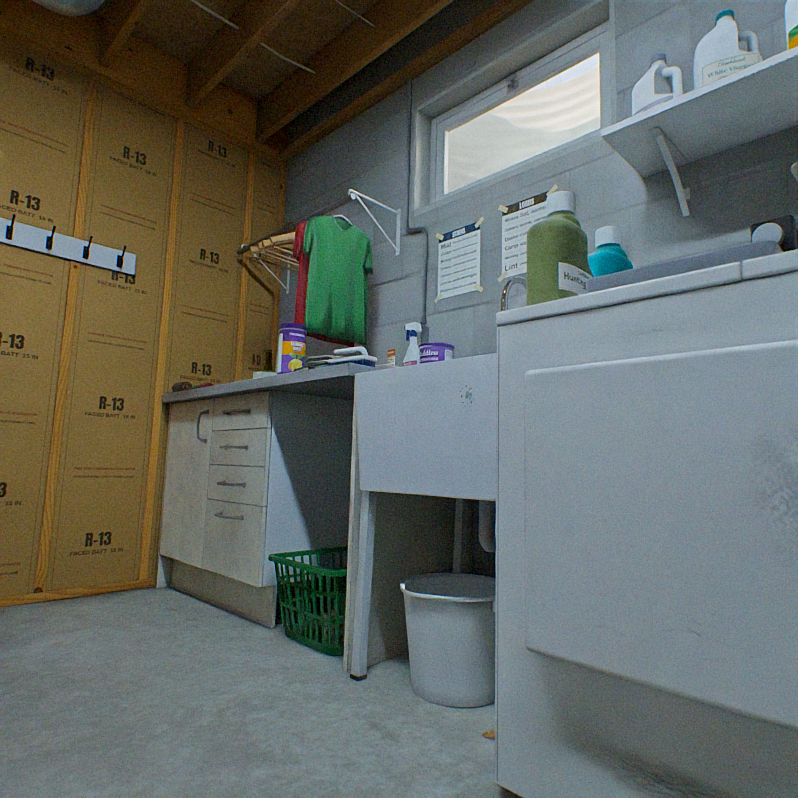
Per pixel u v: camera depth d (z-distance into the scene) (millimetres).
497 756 1026
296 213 3159
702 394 810
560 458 958
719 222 1564
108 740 1182
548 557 954
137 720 1273
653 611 825
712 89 1331
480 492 1288
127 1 2348
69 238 2429
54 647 1741
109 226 2565
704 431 803
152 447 2626
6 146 2303
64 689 1432
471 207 2227
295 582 1835
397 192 2557
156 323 2686
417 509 1839
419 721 1302
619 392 897
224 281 2955
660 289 905
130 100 2675
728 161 1565
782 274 791
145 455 2606
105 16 2581
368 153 2744
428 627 1403
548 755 957
